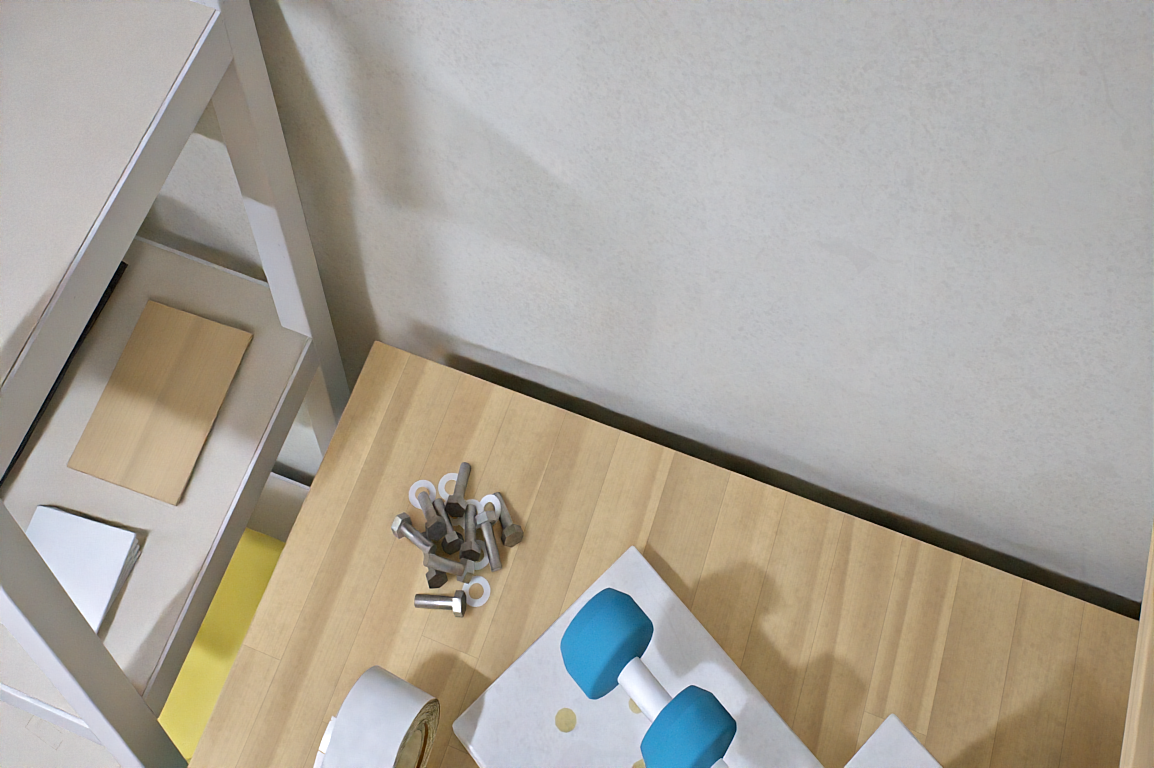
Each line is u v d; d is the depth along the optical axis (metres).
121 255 0.899
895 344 1.029
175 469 1.190
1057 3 0.750
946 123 0.846
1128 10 0.737
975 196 0.883
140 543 1.166
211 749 1.075
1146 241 0.856
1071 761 1.058
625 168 0.994
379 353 1.234
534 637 1.111
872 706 1.081
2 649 1.125
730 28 0.854
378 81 1.027
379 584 1.134
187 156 1.209
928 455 1.121
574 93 0.954
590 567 1.137
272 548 1.518
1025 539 1.160
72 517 1.160
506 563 1.140
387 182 1.122
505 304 1.193
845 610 1.117
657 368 1.178
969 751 1.063
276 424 1.223
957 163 0.867
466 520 1.146
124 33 0.935
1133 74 0.766
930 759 0.844
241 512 1.197
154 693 1.118
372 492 1.172
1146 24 0.739
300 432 1.561
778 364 1.105
